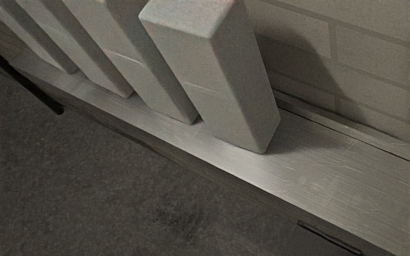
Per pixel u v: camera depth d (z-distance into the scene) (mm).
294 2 460
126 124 710
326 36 482
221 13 411
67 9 552
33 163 1730
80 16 501
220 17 409
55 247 1534
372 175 594
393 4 390
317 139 633
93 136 1764
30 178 1695
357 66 501
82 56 630
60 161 1720
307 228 1347
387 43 440
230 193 1562
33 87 1675
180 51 448
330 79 556
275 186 603
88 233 1547
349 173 600
